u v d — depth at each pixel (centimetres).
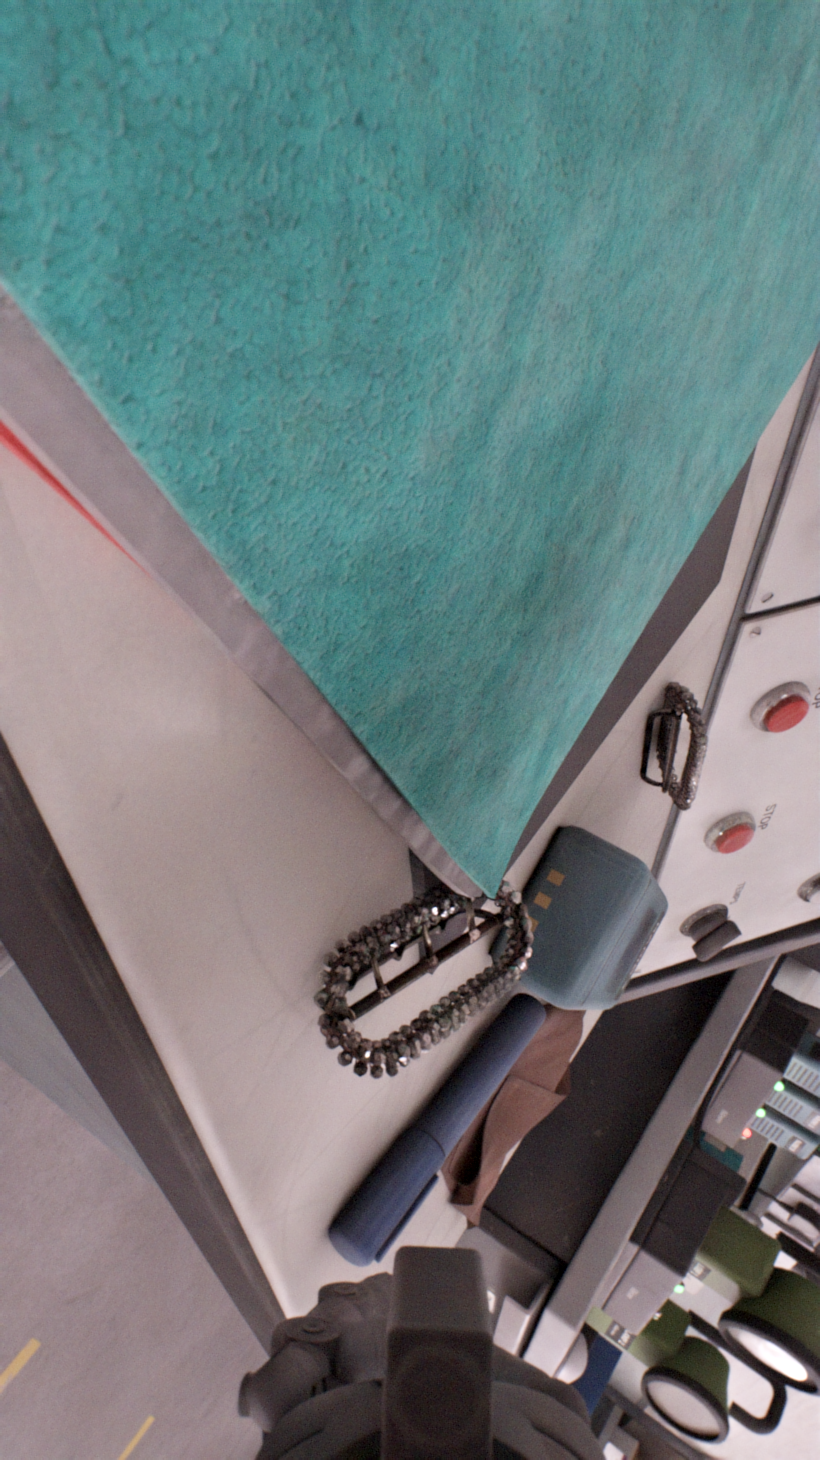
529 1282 92.8
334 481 12.3
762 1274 92.6
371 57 9.7
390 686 16.1
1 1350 190.7
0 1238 171.5
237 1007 19.8
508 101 11.6
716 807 56.9
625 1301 103.3
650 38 13.5
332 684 14.9
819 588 45.0
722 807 57.2
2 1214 168.4
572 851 34.7
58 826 13.0
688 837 58.5
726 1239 94.5
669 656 38.2
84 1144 181.2
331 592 13.6
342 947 22.4
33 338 8.4
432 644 16.4
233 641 12.8
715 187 17.5
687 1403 112.0
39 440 9.0
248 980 19.6
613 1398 316.5
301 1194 29.5
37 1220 179.4
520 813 25.2
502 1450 14.1
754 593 43.9
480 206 11.8
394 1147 36.1
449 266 11.8
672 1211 92.9
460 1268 15.5
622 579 23.5
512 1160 94.7
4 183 7.4
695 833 58.4
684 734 49.0
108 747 12.9
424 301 11.8
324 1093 27.0
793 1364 89.5
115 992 16.1
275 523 11.9
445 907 24.6
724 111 16.3
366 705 15.9
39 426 8.9
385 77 10.0
